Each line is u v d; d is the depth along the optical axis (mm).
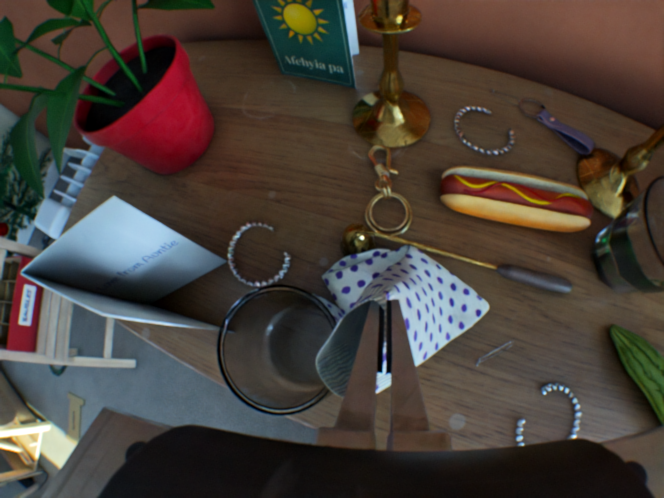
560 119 277
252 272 284
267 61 373
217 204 314
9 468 1051
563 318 222
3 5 372
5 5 373
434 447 65
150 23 420
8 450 966
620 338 192
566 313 223
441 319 208
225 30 411
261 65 372
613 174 226
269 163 318
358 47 353
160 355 1113
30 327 715
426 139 295
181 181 333
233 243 296
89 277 202
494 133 285
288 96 344
